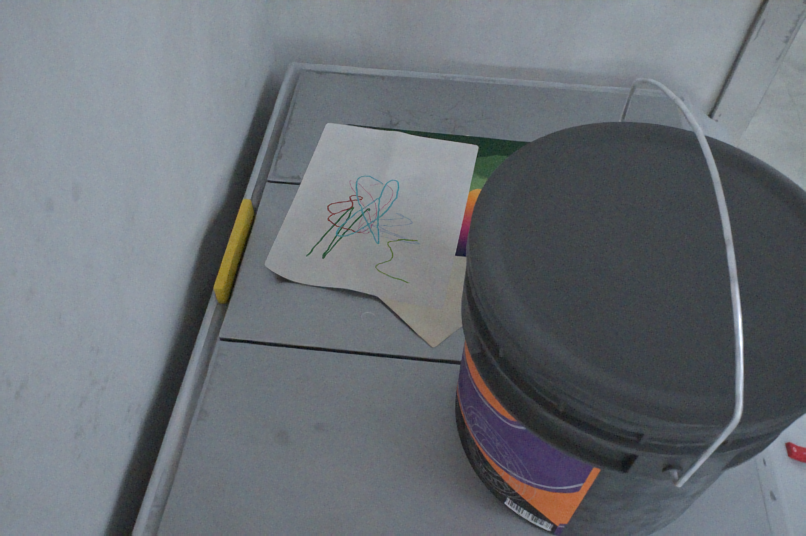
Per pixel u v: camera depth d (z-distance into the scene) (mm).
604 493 540
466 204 889
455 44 1115
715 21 1037
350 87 1033
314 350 756
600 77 1134
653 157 562
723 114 1147
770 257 499
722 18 1032
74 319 591
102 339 646
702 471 479
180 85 775
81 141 575
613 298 476
